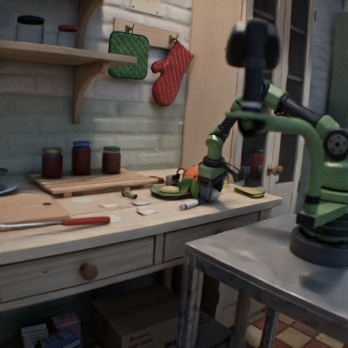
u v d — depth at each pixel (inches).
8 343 49.26
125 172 51.94
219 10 55.09
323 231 28.93
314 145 23.13
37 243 25.83
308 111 31.11
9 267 25.23
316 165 23.86
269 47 19.86
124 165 57.97
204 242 33.04
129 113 56.59
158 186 45.67
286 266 28.41
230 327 67.04
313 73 92.73
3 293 25.18
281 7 56.69
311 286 24.86
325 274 26.96
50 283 27.86
